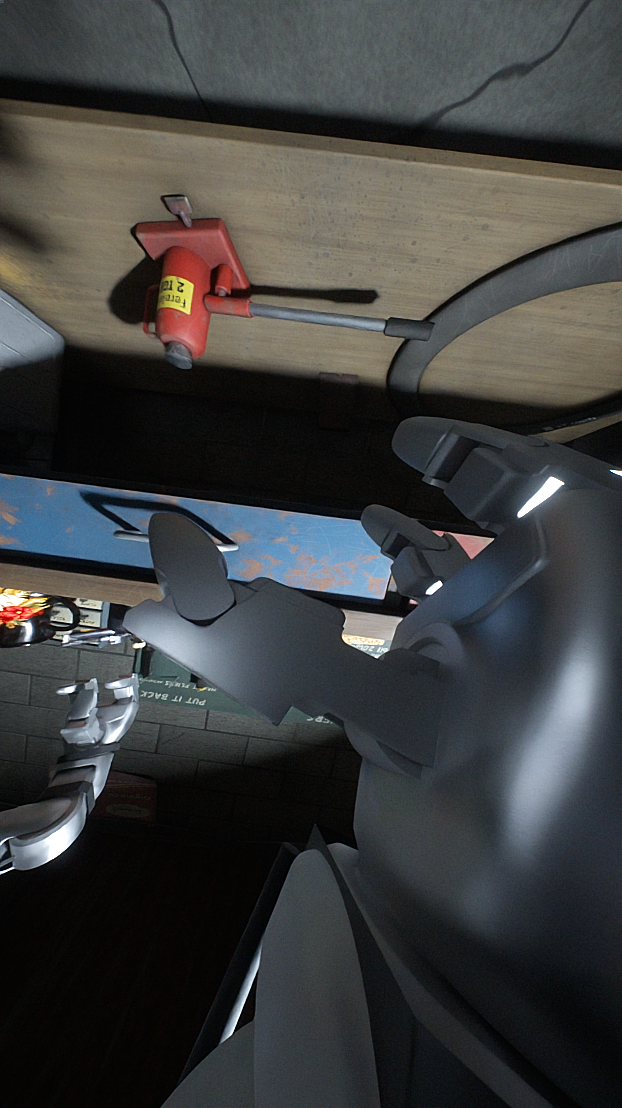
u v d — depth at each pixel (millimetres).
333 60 295
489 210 281
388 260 343
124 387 856
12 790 1095
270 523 285
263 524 285
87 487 285
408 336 340
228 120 349
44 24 297
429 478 102
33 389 551
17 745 1061
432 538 122
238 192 294
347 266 357
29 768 1075
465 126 329
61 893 944
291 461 872
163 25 288
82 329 558
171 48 301
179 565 57
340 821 1066
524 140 333
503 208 278
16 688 1023
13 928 857
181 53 304
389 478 870
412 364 513
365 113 329
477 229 298
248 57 300
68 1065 665
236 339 526
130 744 1044
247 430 862
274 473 879
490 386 567
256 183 284
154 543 63
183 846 1111
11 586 286
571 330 409
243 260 368
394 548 142
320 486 880
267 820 1076
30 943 834
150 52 306
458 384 575
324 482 877
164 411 861
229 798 1066
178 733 1031
